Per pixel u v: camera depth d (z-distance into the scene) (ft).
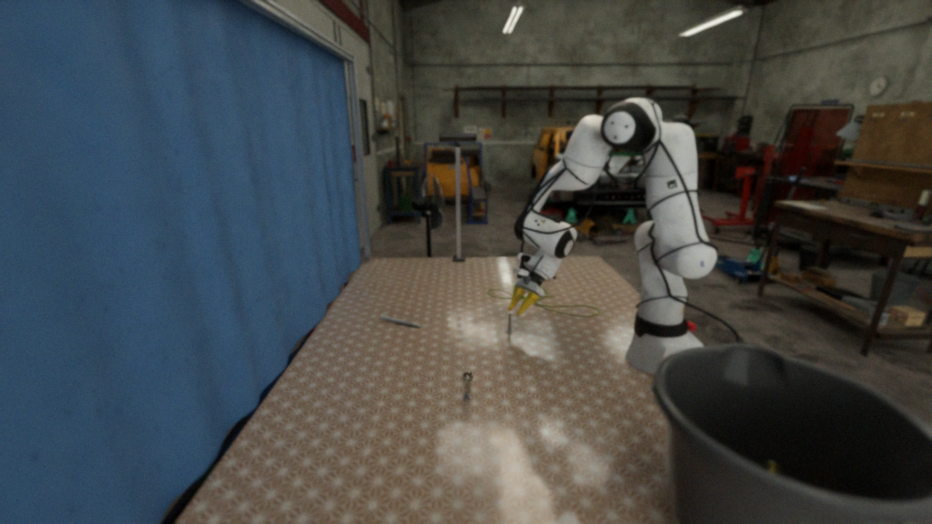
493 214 24.123
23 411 1.500
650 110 3.017
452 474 2.537
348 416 3.050
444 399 3.235
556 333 4.256
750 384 2.424
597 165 3.432
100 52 1.843
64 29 1.690
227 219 2.851
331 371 3.613
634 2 30.230
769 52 28.833
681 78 31.946
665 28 30.805
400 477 2.517
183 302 2.392
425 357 3.825
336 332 4.299
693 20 30.636
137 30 2.088
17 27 1.526
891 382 8.226
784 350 9.413
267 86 3.445
